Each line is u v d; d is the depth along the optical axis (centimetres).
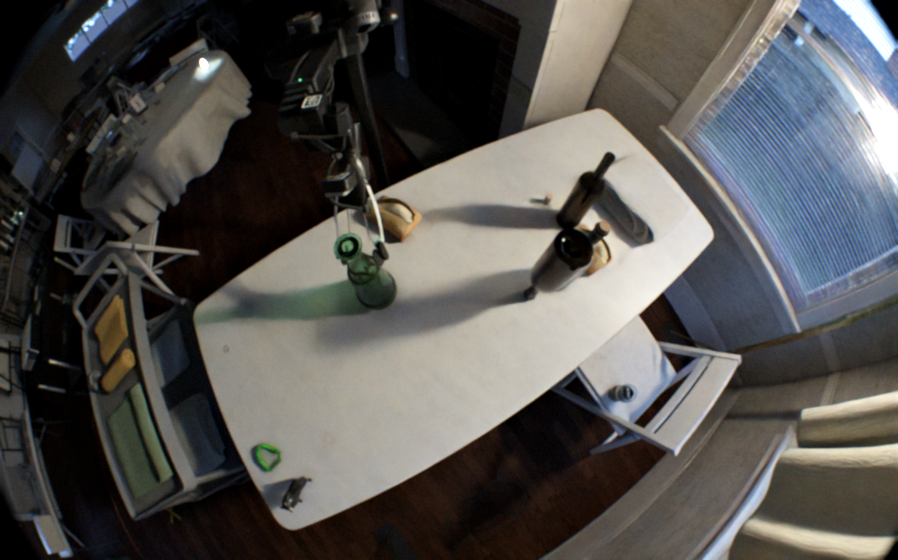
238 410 65.3
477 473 128.9
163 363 85.3
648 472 128.7
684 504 88.0
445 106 186.8
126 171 89.7
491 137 168.0
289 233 163.5
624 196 83.7
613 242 87.2
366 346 73.7
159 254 154.4
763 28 37.3
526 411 139.6
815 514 17.8
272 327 73.5
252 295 75.9
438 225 85.5
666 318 158.7
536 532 118.9
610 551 91.8
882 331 32.1
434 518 120.2
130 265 105.3
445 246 83.5
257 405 66.4
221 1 216.6
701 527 68.3
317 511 58.8
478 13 105.6
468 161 93.8
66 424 91.3
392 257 81.6
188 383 85.6
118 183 86.5
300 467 62.4
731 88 69.2
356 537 113.5
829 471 20.3
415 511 120.9
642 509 104.8
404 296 78.3
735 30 47.4
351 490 61.7
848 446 20.9
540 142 98.9
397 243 83.1
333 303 76.7
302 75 42.0
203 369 88.2
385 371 72.0
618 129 106.0
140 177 94.7
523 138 99.0
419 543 115.0
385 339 74.5
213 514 105.5
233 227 163.4
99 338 53.1
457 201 88.4
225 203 169.2
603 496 125.4
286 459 62.7
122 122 106.7
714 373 76.1
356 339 74.1
